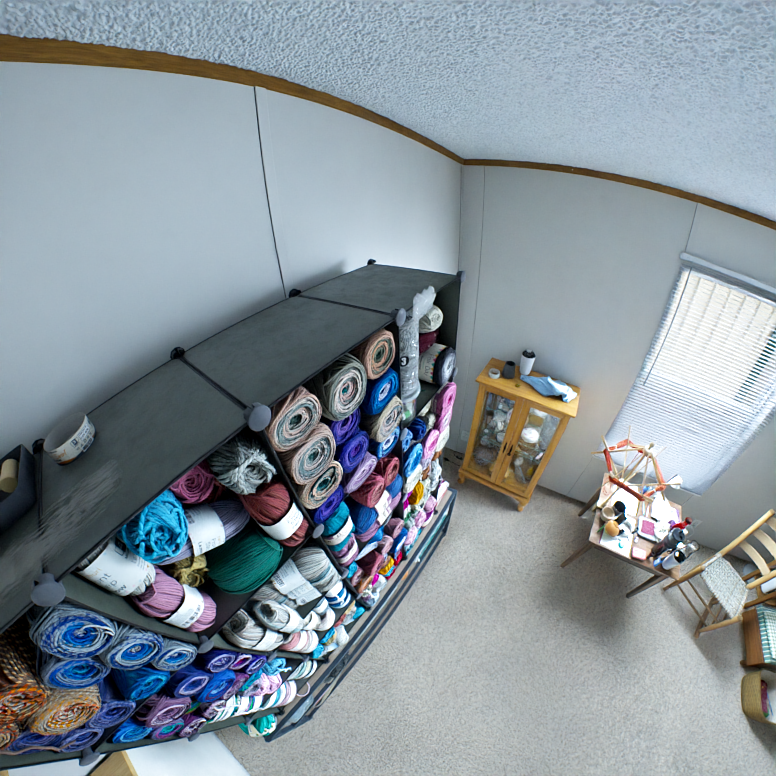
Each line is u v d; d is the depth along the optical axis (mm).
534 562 1662
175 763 439
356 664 1219
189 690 283
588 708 811
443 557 1791
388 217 952
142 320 427
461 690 1058
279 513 394
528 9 190
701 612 996
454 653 1250
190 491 307
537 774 591
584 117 490
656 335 1120
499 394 1622
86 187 254
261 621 429
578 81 339
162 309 457
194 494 311
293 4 201
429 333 780
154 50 212
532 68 341
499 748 749
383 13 239
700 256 817
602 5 140
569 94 403
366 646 1265
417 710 984
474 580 1626
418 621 1438
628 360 1305
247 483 339
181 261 457
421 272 741
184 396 350
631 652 989
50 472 223
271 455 369
